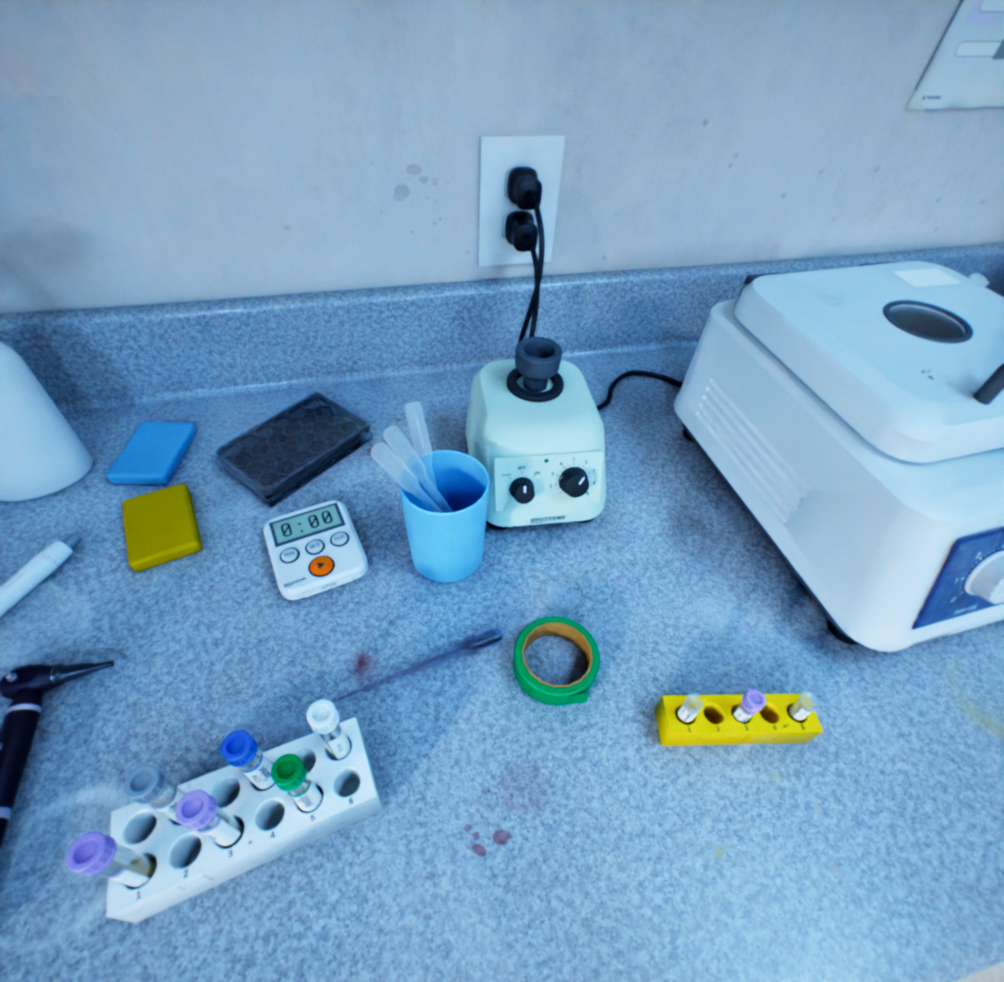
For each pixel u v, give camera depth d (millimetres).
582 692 398
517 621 447
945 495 358
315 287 586
